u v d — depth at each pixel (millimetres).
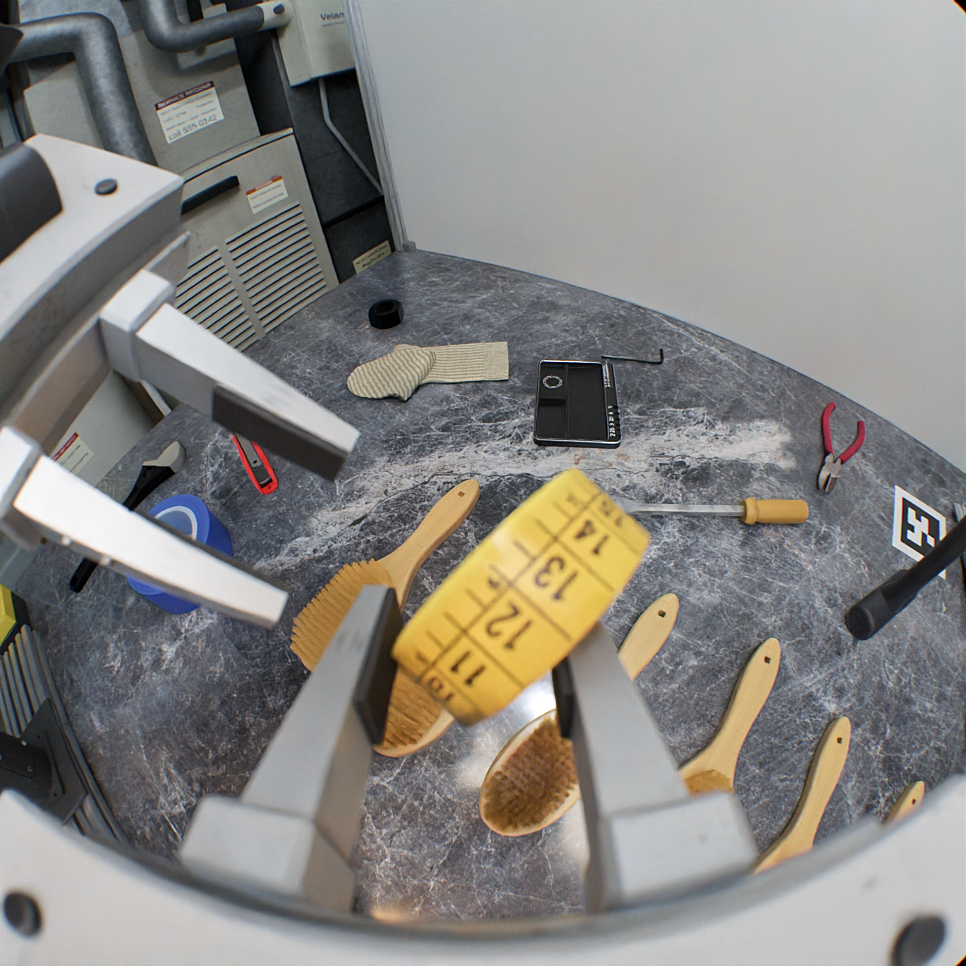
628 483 413
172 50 440
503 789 251
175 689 330
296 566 400
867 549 328
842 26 136
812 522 358
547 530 68
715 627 319
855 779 210
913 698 230
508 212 610
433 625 67
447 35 405
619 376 505
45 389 61
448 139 559
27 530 56
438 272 714
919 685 235
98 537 57
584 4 289
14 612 353
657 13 257
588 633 73
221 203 746
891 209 256
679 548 366
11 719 266
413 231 760
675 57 294
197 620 373
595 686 61
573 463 435
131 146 534
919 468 368
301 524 429
